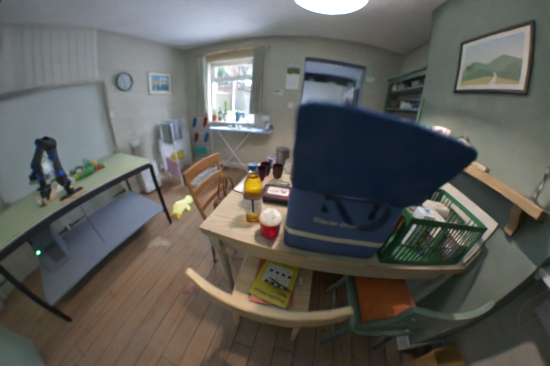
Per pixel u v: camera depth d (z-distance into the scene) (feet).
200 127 9.163
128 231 3.365
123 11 1.891
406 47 3.904
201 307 2.718
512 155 0.723
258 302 1.946
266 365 1.838
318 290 3.401
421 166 0.747
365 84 5.917
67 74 1.770
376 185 1.044
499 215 0.898
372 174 0.955
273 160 3.872
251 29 5.103
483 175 1.066
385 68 5.235
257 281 2.209
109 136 3.862
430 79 2.422
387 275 1.795
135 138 5.633
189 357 1.708
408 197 1.053
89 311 1.526
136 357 1.303
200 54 6.770
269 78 6.896
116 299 2.136
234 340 2.215
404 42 3.632
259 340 2.281
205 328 2.320
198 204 2.910
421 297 1.957
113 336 1.411
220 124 8.760
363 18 3.185
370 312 1.587
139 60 4.377
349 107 0.620
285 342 2.274
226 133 8.967
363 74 6.020
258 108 7.552
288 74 6.582
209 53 6.367
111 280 2.476
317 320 0.796
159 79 5.894
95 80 2.578
